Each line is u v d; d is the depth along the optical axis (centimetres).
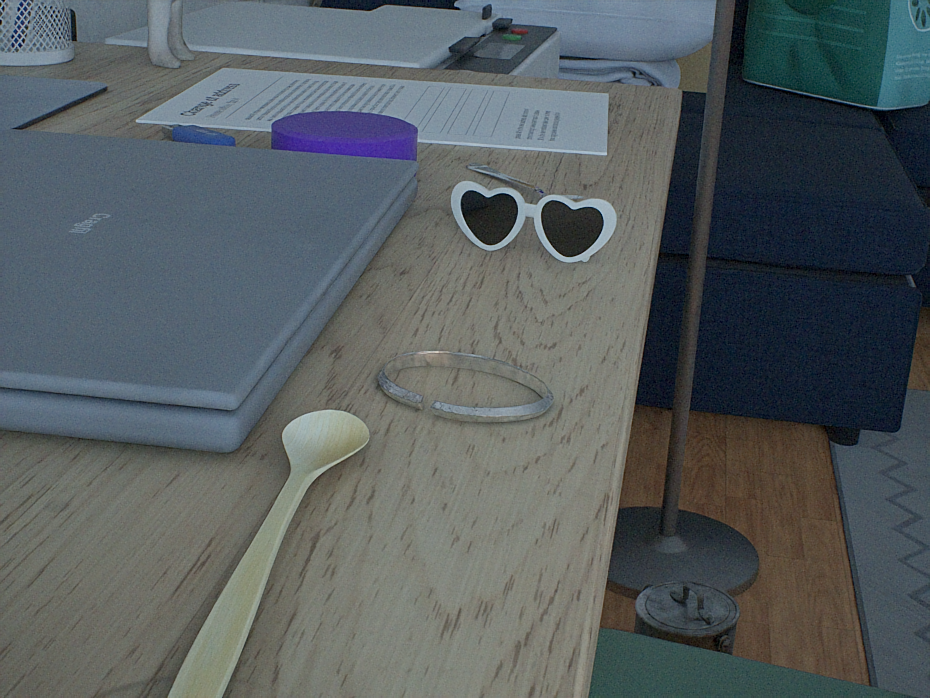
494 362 51.2
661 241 224.0
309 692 32.1
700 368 229.9
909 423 244.5
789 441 235.8
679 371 185.0
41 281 51.4
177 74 106.2
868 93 285.2
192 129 83.7
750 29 306.0
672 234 223.3
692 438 235.0
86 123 88.2
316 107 95.7
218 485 41.7
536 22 212.4
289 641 34.0
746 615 182.2
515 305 58.8
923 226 216.9
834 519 209.4
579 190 78.2
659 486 217.0
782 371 227.8
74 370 43.5
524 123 94.0
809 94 297.4
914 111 290.5
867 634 178.3
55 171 66.9
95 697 31.5
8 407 43.4
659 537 193.0
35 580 36.1
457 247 66.4
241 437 43.1
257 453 43.9
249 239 57.8
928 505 214.2
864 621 181.3
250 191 65.1
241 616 33.3
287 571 37.2
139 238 57.2
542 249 66.8
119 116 90.7
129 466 42.6
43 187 64.0
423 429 46.3
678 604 139.1
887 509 212.2
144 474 42.1
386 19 145.3
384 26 140.3
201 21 137.3
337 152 74.4
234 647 32.3
